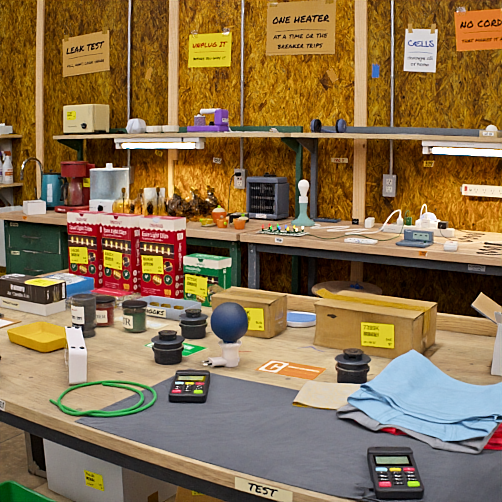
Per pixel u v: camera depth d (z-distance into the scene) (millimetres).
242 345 1514
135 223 1981
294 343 1531
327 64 3544
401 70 3343
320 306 1497
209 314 1784
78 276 2046
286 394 1212
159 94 4128
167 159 4161
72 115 4103
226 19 3817
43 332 1569
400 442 1003
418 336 1413
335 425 1073
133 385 1250
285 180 3570
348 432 1044
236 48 3810
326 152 3620
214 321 1340
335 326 1485
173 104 4061
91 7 4324
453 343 1519
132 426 1060
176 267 1924
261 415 1115
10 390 1198
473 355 1427
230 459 952
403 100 3362
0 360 1365
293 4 3586
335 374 1322
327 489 863
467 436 968
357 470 915
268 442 1010
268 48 3702
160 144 3832
